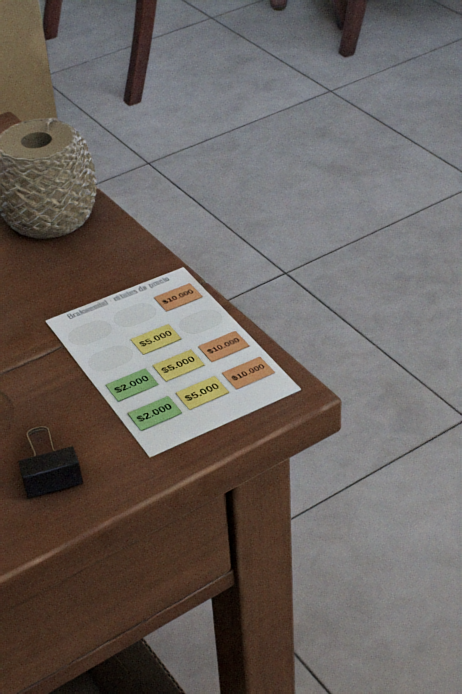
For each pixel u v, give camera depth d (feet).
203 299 2.670
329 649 4.845
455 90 8.185
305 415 2.382
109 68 8.664
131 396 2.443
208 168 7.594
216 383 2.456
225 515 2.529
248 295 6.602
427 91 8.193
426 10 9.117
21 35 3.335
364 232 6.993
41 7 9.484
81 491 2.256
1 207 2.828
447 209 7.129
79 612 2.415
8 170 2.751
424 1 9.235
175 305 2.655
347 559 5.187
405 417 5.825
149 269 2.768
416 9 9.138
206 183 7.465
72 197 2.805
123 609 2.495
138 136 7.929
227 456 2.307
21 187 2.758
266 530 2.621
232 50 8.782
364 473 5.561
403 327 6.333
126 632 2.558
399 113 7.991
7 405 2.445
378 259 6.791
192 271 2.755
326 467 5.601
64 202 2.799
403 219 7.073
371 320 6.389
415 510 5.378
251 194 7.348
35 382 2.493
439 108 8.014
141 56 8.067
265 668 2.933
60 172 2.753
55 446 2.349
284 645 2.927
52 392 2.468
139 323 2.618
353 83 8.327
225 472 2.316
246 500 2.519
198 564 2.564
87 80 8.544
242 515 2.539
